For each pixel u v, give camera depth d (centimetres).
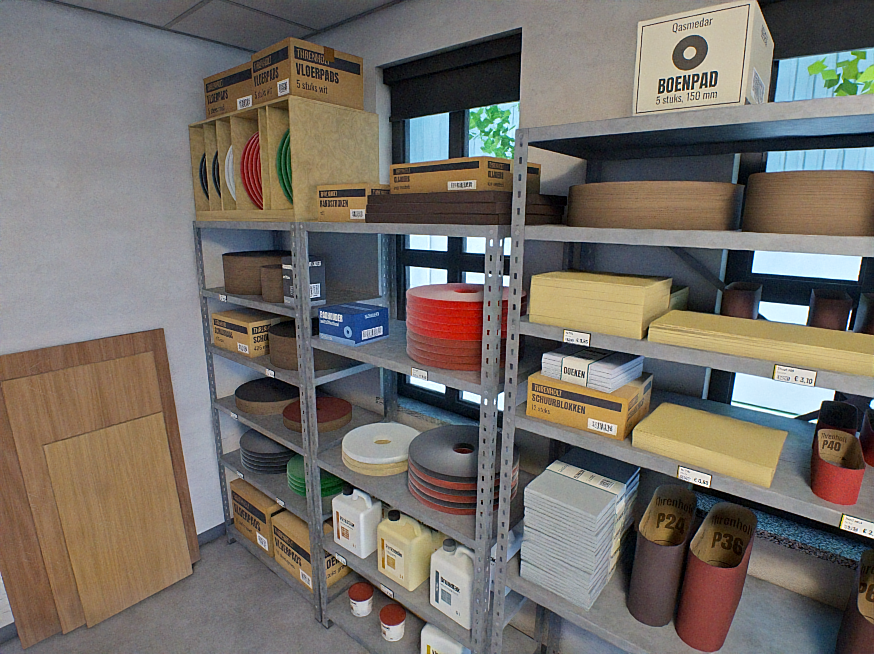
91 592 211.1
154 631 210.6
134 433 223.9
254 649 203.3
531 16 156.4
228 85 204.0
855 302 122.7
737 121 85.4
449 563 161.9
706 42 88.0
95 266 209.4
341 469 187.3
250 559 259.0
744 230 95.3
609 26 141.5
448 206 134.4
